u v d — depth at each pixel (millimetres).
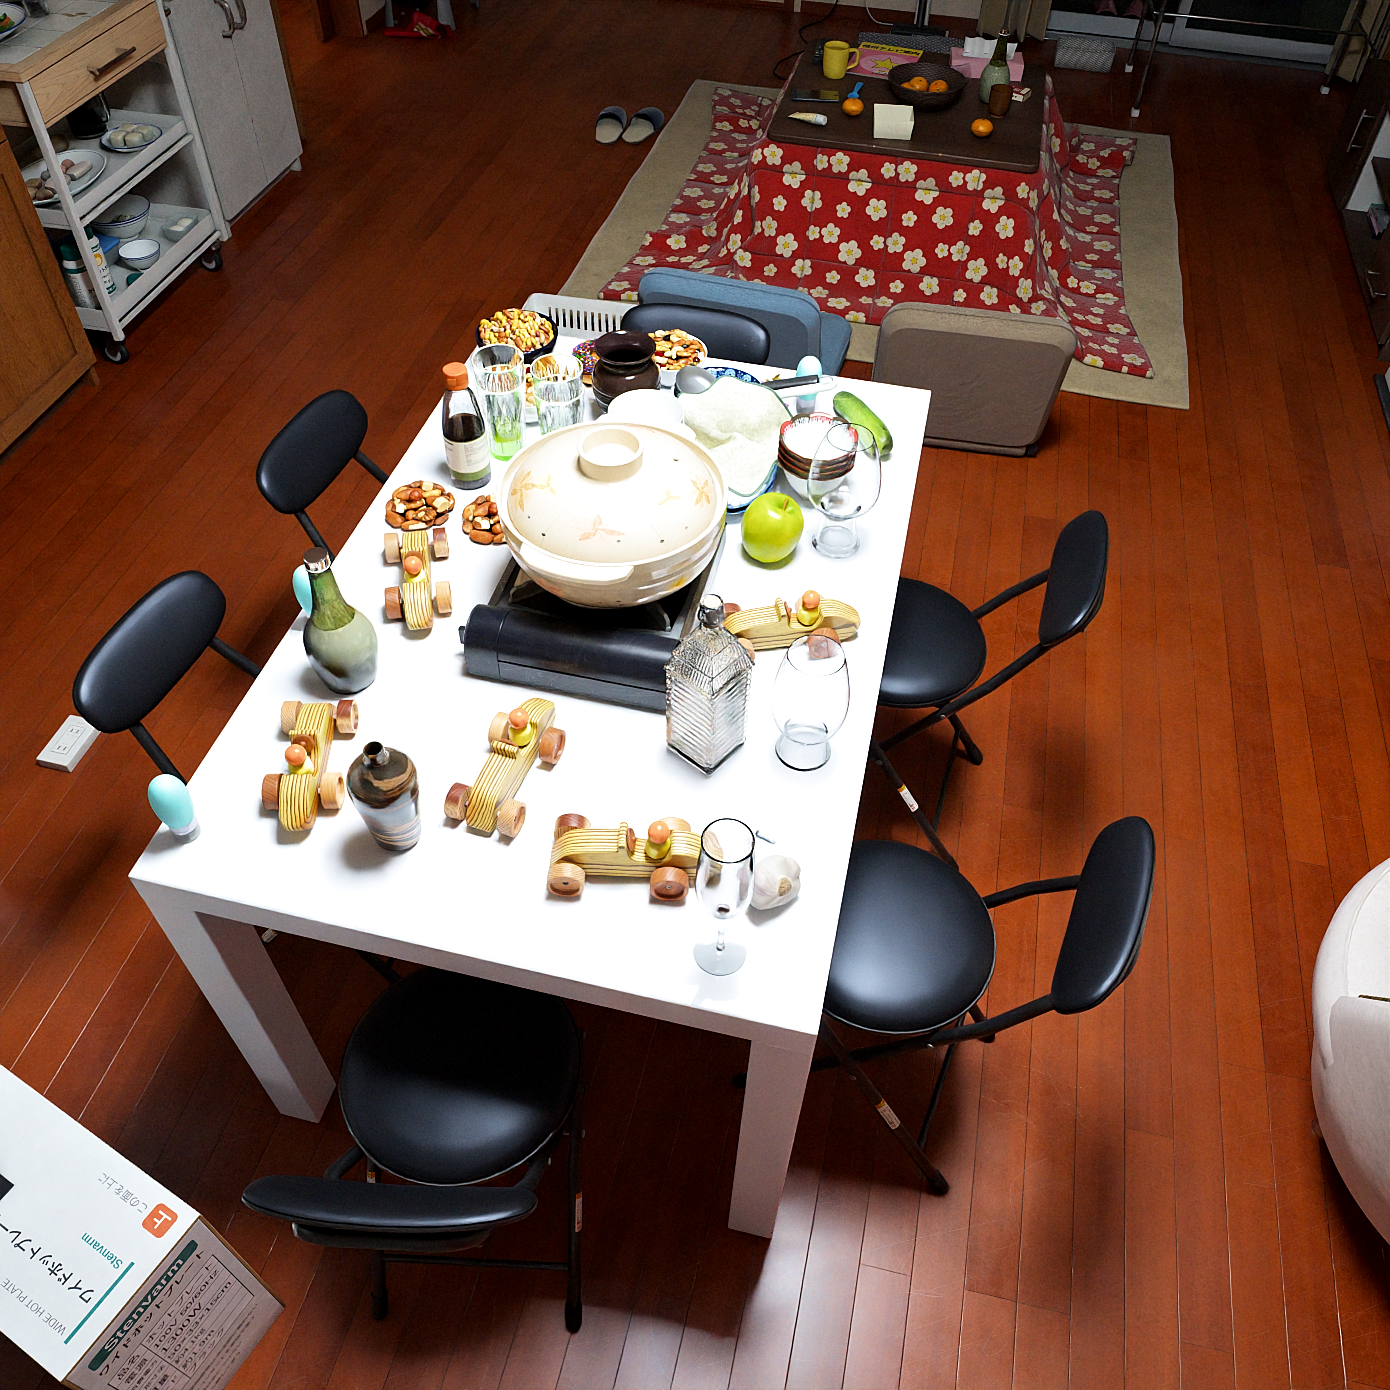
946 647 1936
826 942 1282
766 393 1829
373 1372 1607
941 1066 1922
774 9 5205
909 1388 1607
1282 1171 1814
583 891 1320
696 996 1237
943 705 1920
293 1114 1829
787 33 5008
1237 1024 1979
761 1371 1618
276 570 2686
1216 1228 1755
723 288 2663
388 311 3440
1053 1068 1922
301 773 1356
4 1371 1594
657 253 3638
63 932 2053
